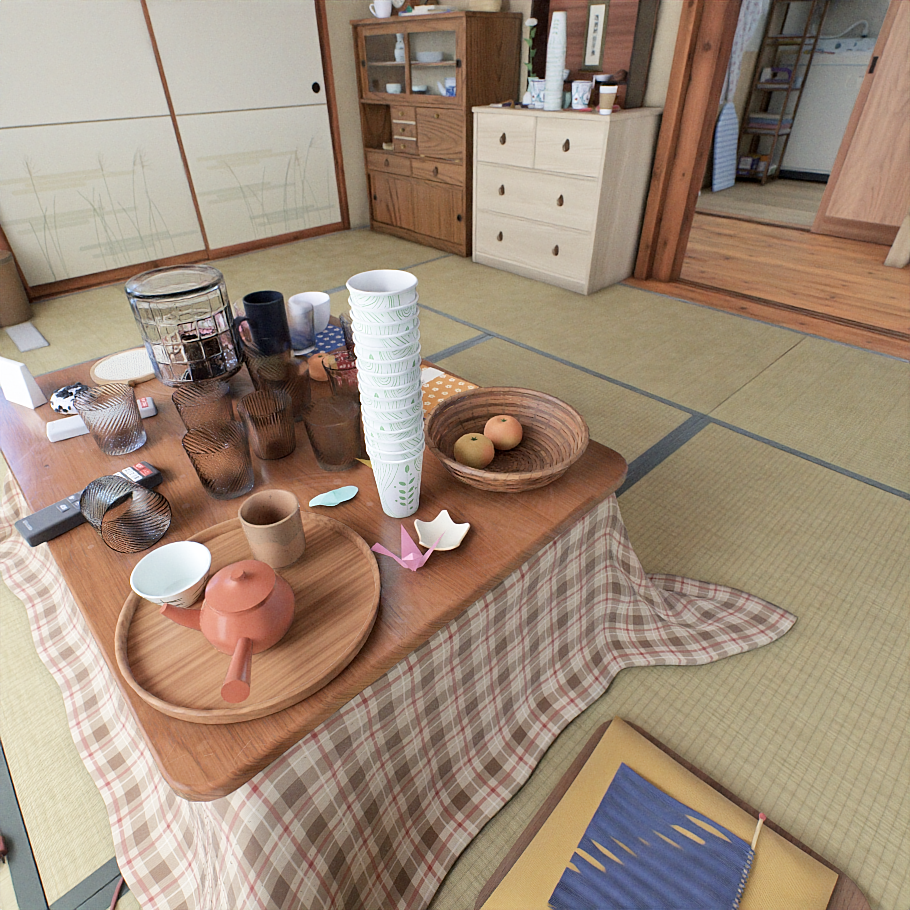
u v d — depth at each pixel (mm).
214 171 2980
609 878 726
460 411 946
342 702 592
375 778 709
